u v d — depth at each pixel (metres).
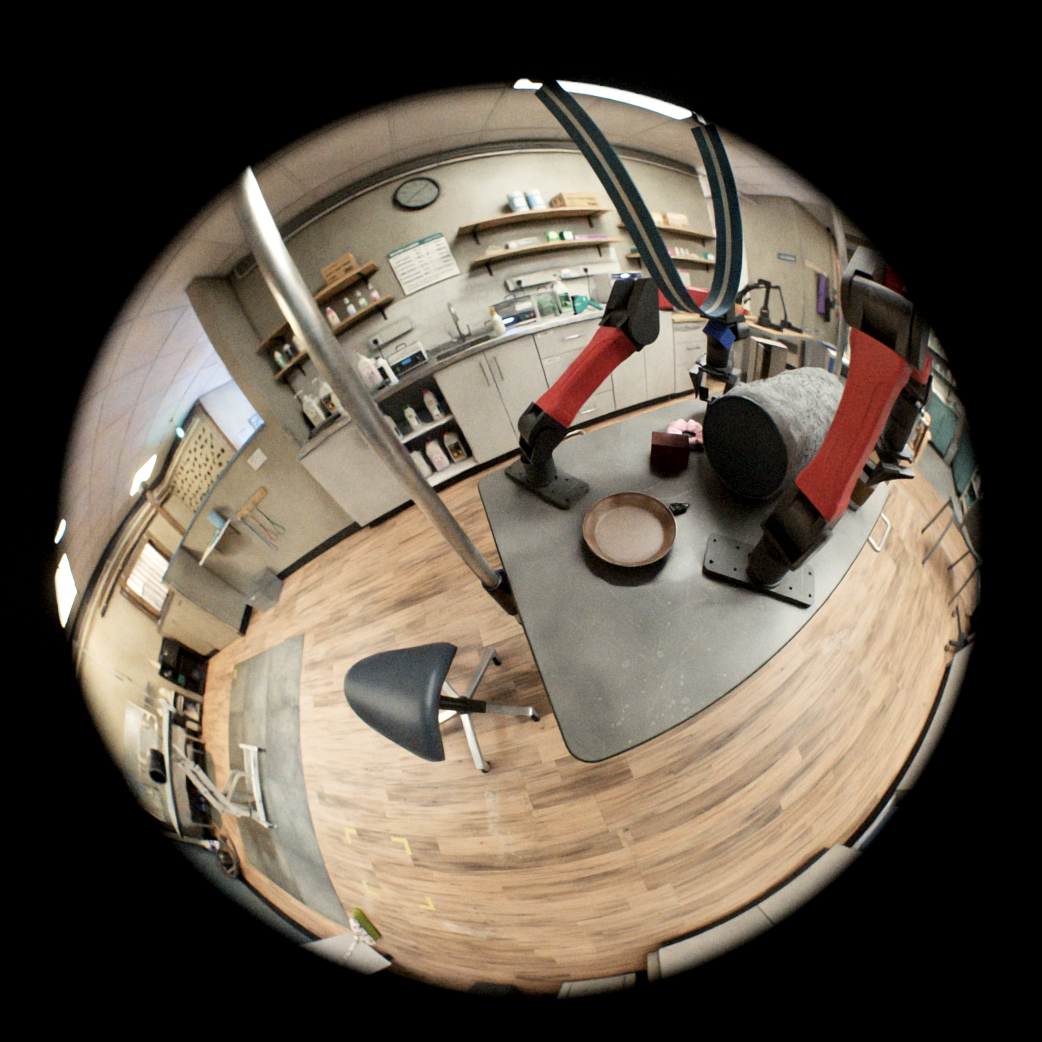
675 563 0.346
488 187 0.654
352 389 0.160
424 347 1.575
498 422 1.679
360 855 0.501
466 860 0.518
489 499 0.555
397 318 1.336
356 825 0.636
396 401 1.802
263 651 1.590
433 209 0.732
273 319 0.888
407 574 1.578
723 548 0.320
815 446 0.228
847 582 0.635
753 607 0.265
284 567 2.059
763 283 0.737
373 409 0.182
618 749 0.229
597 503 0.427
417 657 0.617
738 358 1.656
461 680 1.076
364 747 0.942
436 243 0.970
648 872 0.335
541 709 0.912
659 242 0.117
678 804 0.507
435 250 1.013
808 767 0.320
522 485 0.550
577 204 0.759
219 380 1.745
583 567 0.393
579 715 0.269
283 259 0.056
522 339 1.298
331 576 1.849
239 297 0.561
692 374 0.463
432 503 0.266
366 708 0.533
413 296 1.249
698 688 0.239
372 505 1.822
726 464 0.358
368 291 1.098
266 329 0.911
